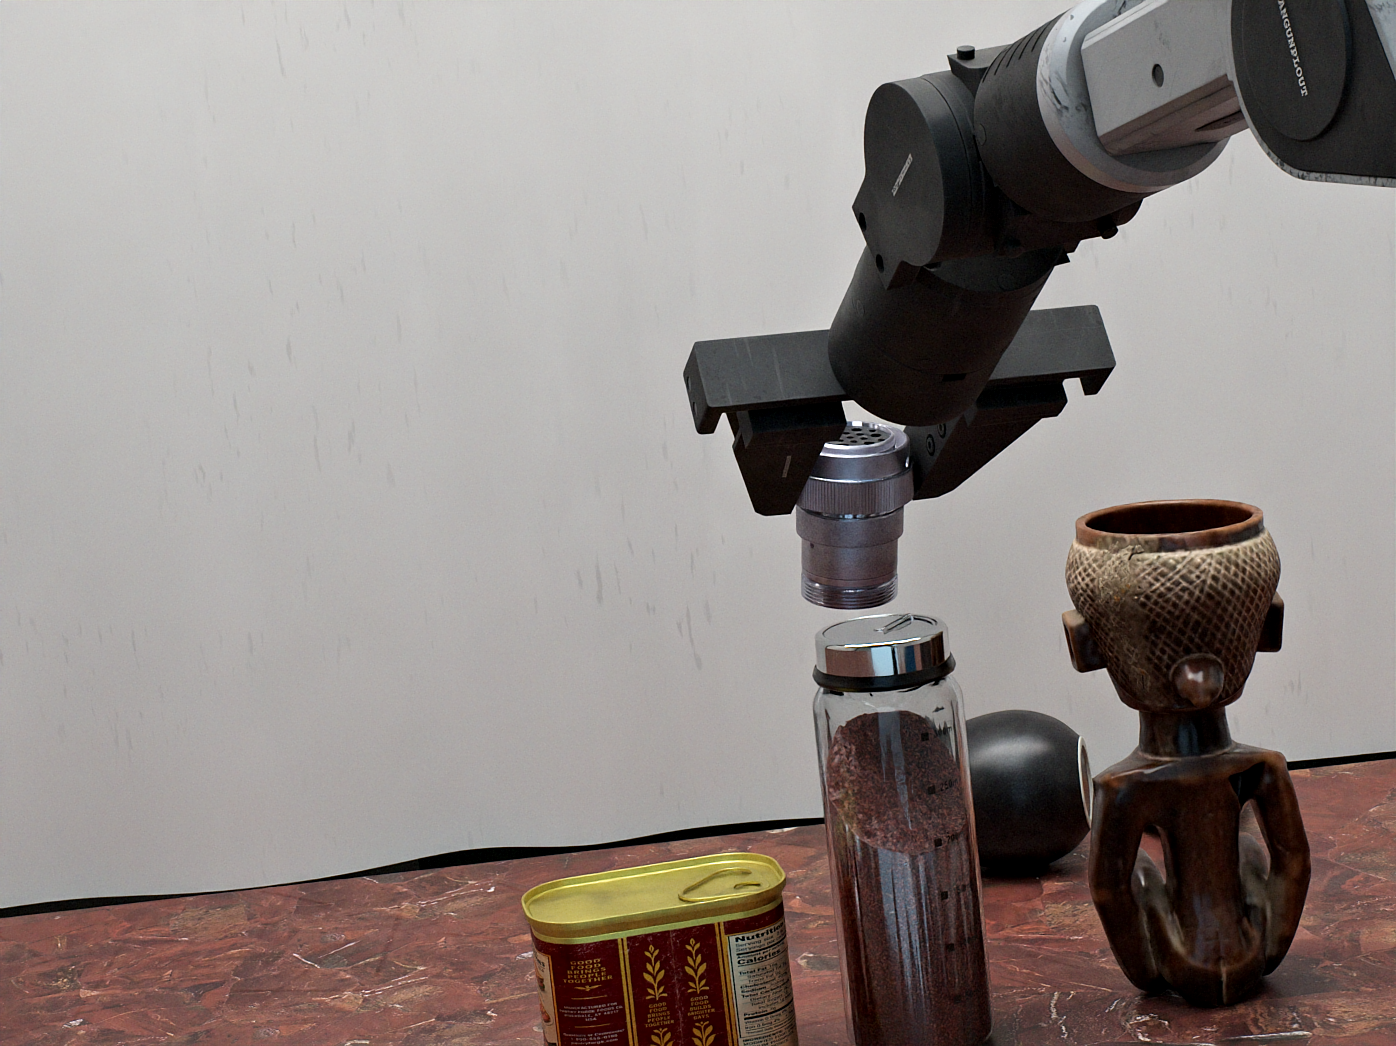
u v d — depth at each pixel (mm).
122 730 1448
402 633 1457
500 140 1414
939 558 1447
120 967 1348
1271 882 1154
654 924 1085
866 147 890
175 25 1400
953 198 844
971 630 1457
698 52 1415
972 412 1000
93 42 1401
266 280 1419
